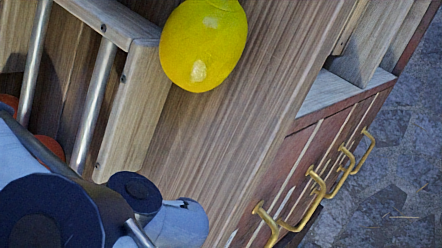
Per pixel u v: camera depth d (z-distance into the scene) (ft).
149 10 1.163
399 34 2.771
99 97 1.171
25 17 1.430
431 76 2.952
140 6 1.184
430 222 3.081
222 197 1.086
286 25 0.903
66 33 1.439
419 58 2.997
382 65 2.877
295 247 3.670
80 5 1.066
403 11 1.780
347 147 2.655
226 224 1.094
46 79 1.565
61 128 1.542
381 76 2.550
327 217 3.653
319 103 1.464
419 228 3.143
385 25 1.840
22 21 1.429
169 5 1.112
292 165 1.560
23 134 0.178
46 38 1.528
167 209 0.298
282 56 0.920
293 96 0.919
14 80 1.752
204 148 1.103
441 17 2.856
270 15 0.925
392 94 3.156
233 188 1.059
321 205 3.589
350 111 1.938
